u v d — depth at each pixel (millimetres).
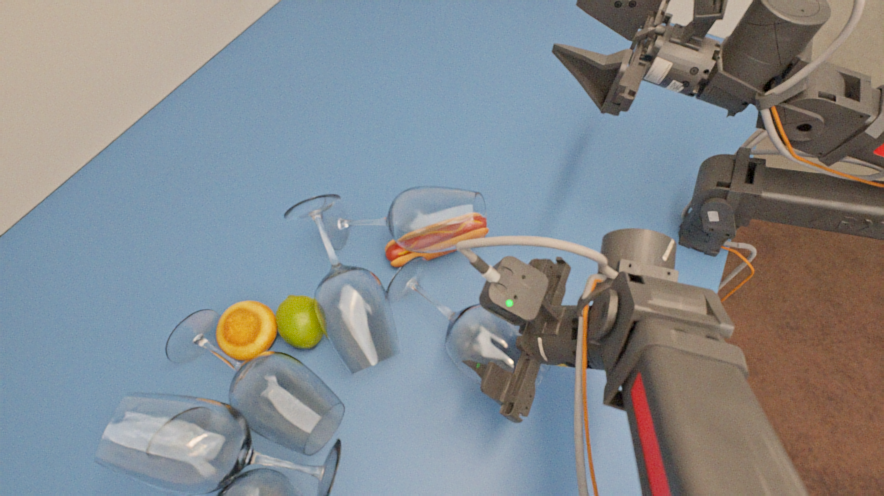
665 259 390
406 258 638
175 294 638
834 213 539
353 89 839
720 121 810
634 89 468
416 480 528
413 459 539
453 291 645
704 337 276
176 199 716
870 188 533
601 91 504
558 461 540
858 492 1294
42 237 680
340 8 956
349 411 565
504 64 877
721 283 764
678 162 763
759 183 563
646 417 243
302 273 656
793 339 1511
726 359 254
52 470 529
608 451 546
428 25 932
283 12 947
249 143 773
